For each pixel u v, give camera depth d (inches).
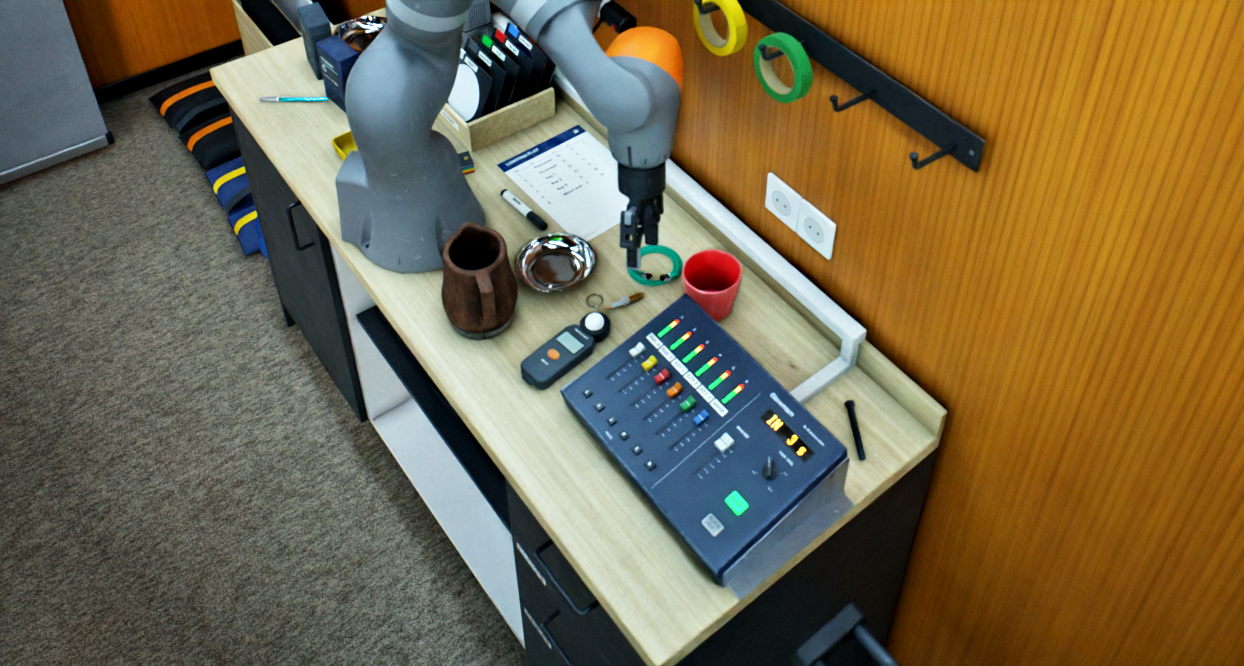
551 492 68.40
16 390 111.10
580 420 72.10
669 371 72.53
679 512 65.61
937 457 76.20
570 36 64.78
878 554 76.88
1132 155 54.73
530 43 96.51
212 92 147.86
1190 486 59.11
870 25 66.43
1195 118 51.23
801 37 70.66
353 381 103.10
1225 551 58.73
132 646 91.64
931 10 62.07
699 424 69.30
